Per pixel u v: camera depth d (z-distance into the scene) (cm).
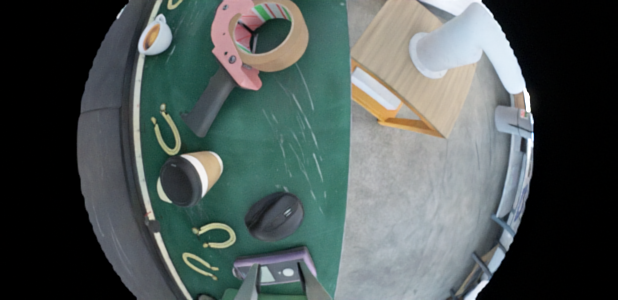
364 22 95.7
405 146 105.5
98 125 18.0
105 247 12.9
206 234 33.5
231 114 29.9
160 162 31.7
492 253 100.4
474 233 114.3
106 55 15.0
